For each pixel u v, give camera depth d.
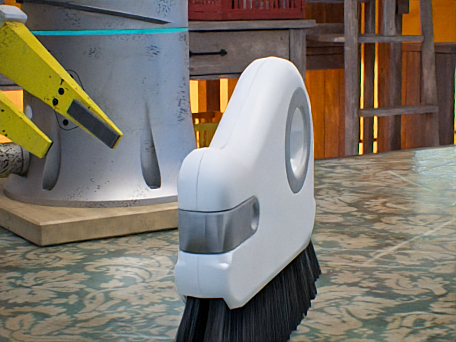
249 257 0.414
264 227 0.433
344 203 0.816
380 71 4.338
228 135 0.422
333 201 0.825
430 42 3.845
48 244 0.679
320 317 0.521
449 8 5.035
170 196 0.739
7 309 0.539
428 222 0.742
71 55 0.726
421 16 3.857
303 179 0.495
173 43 0.752
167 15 0.743
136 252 0.662
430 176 0.938
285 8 3.699
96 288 0.578
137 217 0.710
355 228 0.726
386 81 4.305
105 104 0.729
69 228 0.685
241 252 0.404
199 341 0.403
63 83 0.532
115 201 0.723
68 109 0.530
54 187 0.732
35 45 0.545
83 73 0.727
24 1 0.741
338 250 0.662
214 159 0.389
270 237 0.443
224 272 0.389
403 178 0.929
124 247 0.676
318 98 4.474
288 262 0.475
